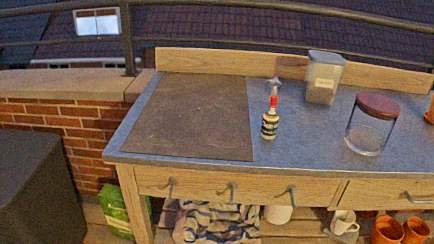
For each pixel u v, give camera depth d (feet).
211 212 3.693
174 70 3.203
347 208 2.084
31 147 3.192
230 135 2.089
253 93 2.748
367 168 1.764
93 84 3.699
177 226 3.245
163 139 2.027
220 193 2.086
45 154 3.090
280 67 3.054
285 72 3.081
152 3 3.360
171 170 1.995
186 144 1.980
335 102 2.644
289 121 2.295
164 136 2.060
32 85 3.723
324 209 3.791
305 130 2.178
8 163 2.894
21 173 2.764
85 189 4.825
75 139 4.143
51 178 3.258
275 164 1.811
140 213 2.310
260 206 3.876
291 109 2.480
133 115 2.330
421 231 3.796
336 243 3.262
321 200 2.046
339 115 2.413
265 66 3.067
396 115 1.643
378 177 1.757
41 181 3.026
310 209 3.803
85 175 4.600
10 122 4.099
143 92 2.723
